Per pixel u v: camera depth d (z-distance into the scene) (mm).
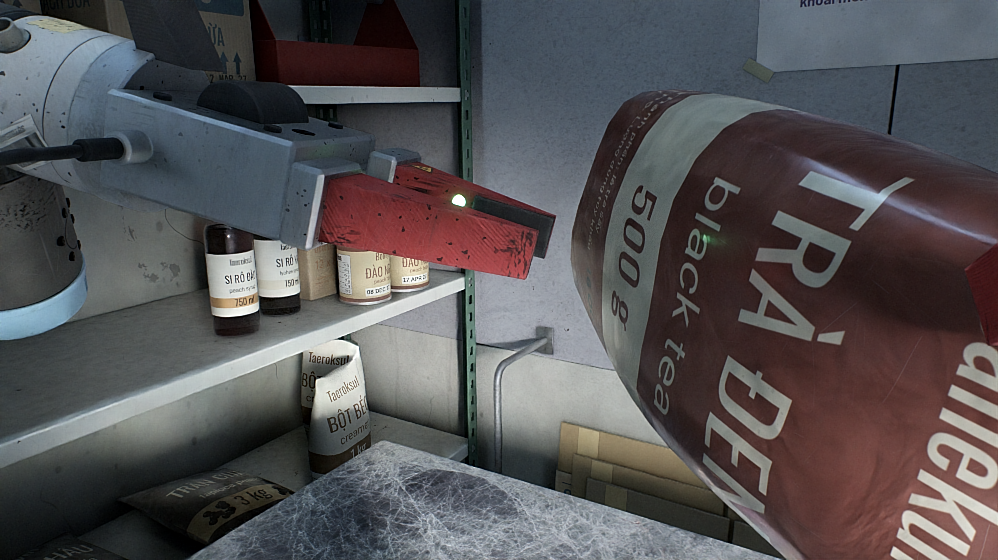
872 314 183
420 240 243
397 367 1879
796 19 1226
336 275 1471
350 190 236
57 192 354
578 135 1478
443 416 1830
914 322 174
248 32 1220
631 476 1546
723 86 1310
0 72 269
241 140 247
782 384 208
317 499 918
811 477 201
